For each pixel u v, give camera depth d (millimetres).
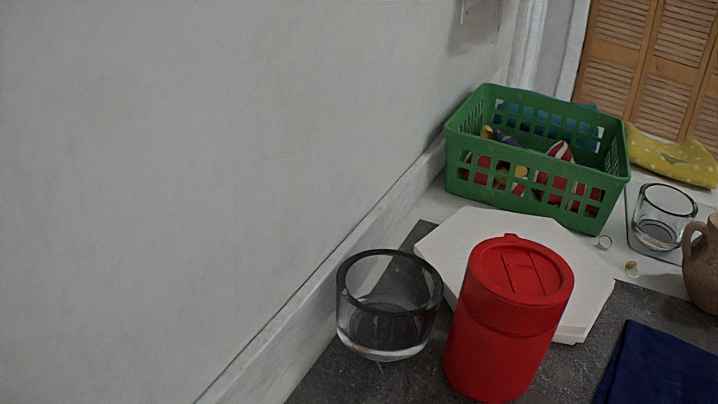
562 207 634
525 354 354
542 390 409
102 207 199
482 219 598
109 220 205
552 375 425
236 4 242
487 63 973
